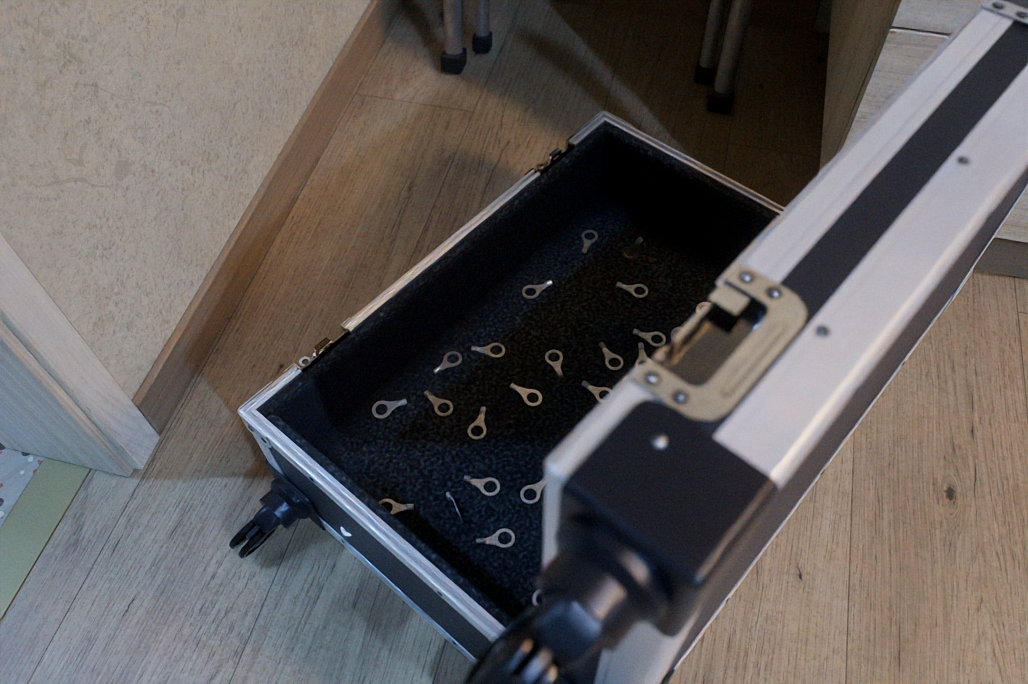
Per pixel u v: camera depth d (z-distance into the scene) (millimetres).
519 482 850
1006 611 846
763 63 1346
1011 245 1047
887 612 848
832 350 369
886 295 386
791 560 880
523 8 1443
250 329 1065
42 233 747
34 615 863
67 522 920
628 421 348
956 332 1042
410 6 1452
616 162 1021
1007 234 975
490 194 1192
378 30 1373
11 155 695
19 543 905
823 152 1048
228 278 1058
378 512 723
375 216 1172
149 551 899
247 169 1075
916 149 443
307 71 1183
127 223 860
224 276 1047
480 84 1330
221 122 994
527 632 327
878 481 930
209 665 831
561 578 327
